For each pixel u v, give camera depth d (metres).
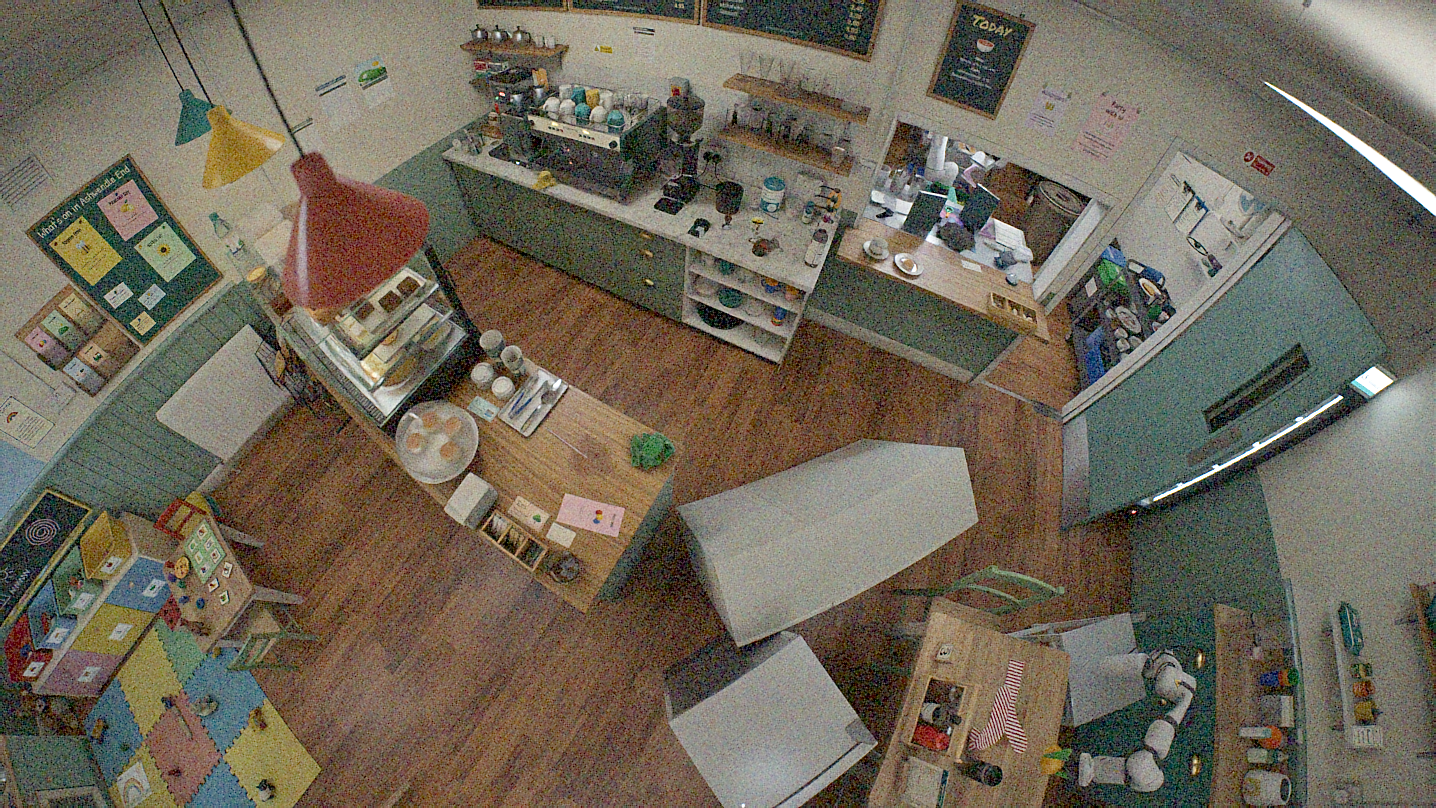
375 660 1.391
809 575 1.238
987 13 1.267
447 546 1.855
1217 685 0.528
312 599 1.528
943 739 0.706
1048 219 3.079
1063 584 1.579
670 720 0.858
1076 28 1.100
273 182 1.811
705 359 2.737
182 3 1.029
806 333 2.889
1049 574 1.637
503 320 2.922
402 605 1.608
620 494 1.295
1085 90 1.217
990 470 2.130
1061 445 2.185
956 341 2.418
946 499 1.384
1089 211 1.585
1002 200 4.234
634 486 1.316
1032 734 0.734
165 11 0.509
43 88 0.627
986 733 0.777
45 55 0.588
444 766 1.104
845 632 1.604
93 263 1.015
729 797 0.701
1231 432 0.934
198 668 1.068
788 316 2.512
